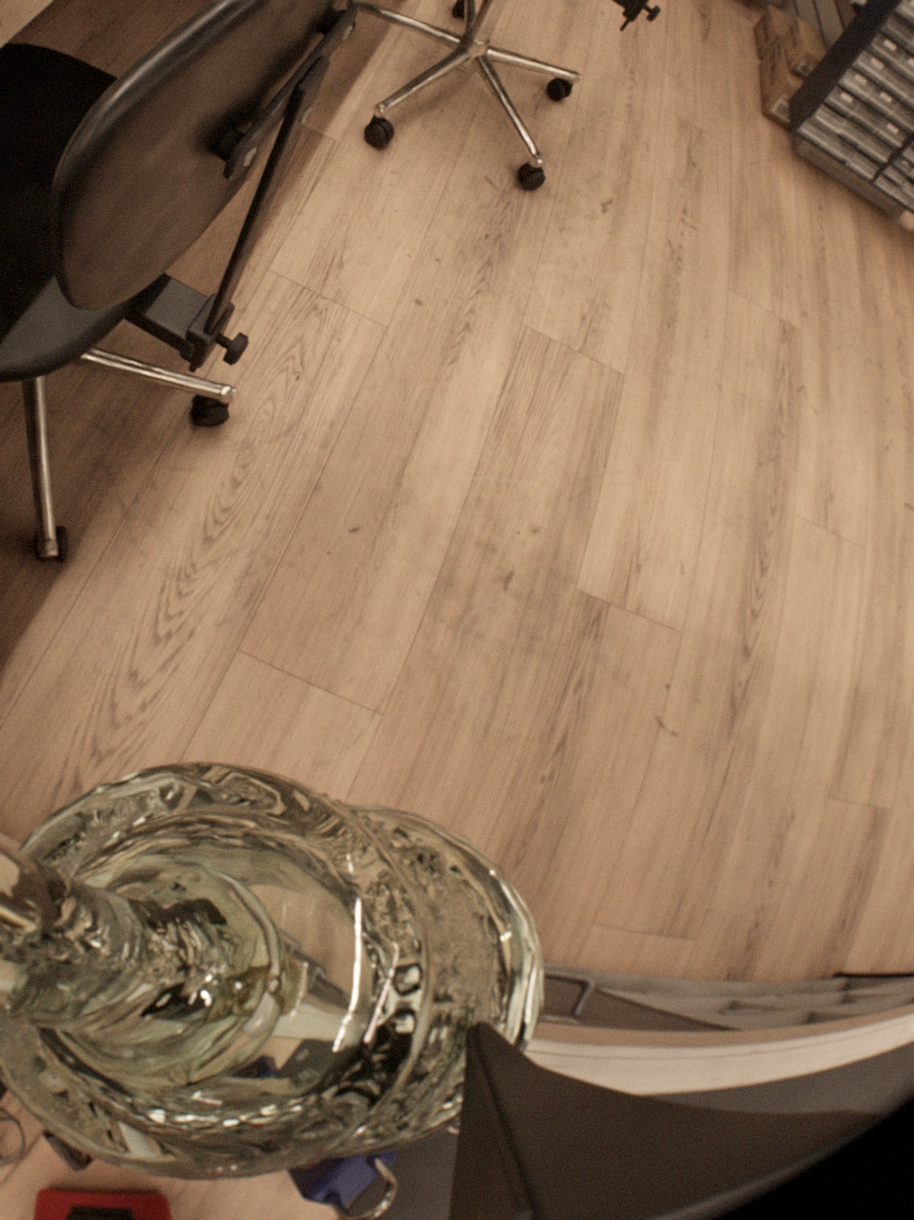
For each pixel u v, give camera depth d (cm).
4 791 87.5
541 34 203.6
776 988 66.7
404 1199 15.3
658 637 113.7
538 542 121.6
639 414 139.1
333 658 106.5
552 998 40.6
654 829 93.5
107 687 99.0
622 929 82.8
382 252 150.9
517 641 111.2
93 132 34.2
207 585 110.2
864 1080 14.0
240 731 98.3
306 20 48.6
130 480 117.6
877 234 187.2
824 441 142.2
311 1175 14.7
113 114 34.2
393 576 115.2
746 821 93.9
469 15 180.4
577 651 111.1
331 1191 13.5
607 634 113.3
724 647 113.4
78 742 93.7
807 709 106.7
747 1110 16.1
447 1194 15.4
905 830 89.5
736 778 98.8
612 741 102.5
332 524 118.7
